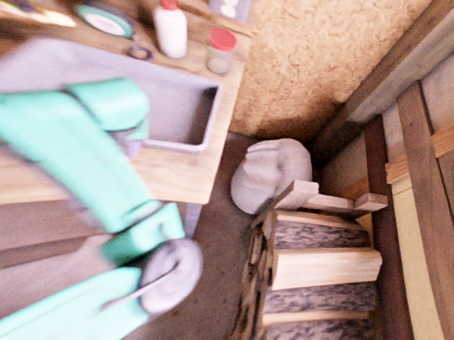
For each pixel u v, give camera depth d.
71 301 0.345
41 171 0.391
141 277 0.384
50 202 1.073
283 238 0.918
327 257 0.883
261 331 0.812
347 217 1.168
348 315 0.921
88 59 0.724
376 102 1.242
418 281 0.876
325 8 0.975
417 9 0.978
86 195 0.398
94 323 0.354
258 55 1.167
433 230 0.839
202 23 0.856
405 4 0.962
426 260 0.837
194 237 1.355
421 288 0.860
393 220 1.033
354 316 0.928
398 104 1.179
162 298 0.393
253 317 0.872
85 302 0.351
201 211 1.424
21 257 1.171
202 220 1.406
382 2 0.955
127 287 0.378
